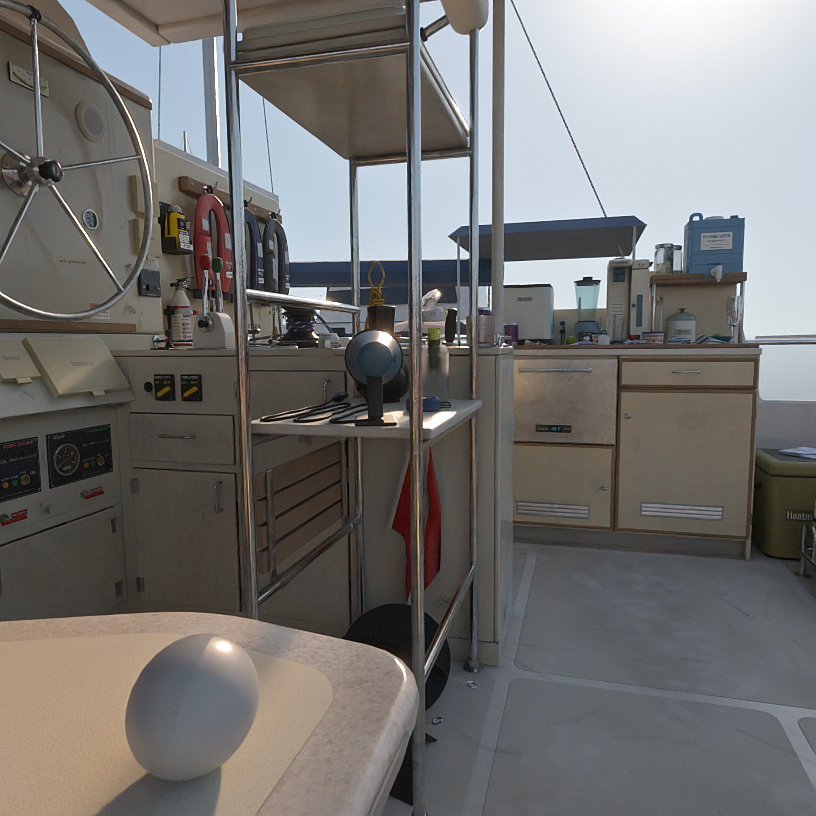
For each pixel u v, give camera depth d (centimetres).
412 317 106.9
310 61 106.9
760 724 149.1
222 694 29.2
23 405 162.5
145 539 204.6
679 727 148.2
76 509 188.7
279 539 139.0
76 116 192.9
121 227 213.1
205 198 272.4
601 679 169.6
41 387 171.0
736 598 221.7
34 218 179.3
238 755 32.1
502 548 179.7
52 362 175.9
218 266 201.9
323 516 160.3
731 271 276.3
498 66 186.7
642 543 276.1
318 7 231.0
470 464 169.2
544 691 164.1
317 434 117.1
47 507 178.4
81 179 195.8
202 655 30.3
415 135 103.6
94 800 29.1
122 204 213.3
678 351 258.1
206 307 196.8
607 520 272.7
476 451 168.6
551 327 289.9
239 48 113.3
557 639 192.6
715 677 170.0
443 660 159.7
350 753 32.3
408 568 175.0
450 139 155.5
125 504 207.0
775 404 295.9
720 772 132.7
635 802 124.3
